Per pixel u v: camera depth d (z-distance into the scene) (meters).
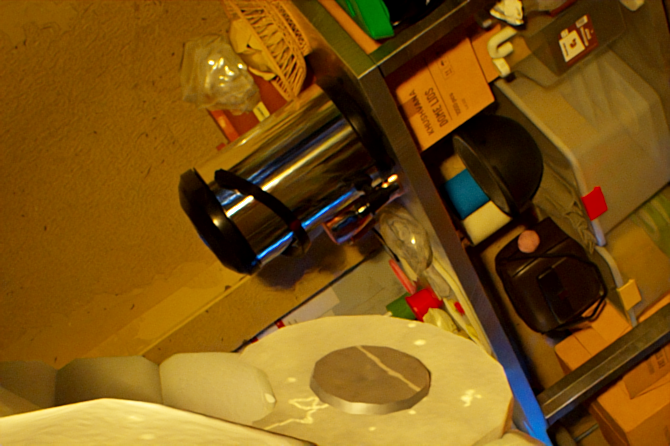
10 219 3.939
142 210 4.137
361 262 4.703
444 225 3.414
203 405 0.073
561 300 4.045
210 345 4.448
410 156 3.214
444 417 0.074
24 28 3.586
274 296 4.442
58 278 4.152
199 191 3.133
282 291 4.445
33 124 3.778
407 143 3.184
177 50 3.842
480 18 3.323
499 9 3.145
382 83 3.037
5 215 3.922
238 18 3.265
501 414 0.075
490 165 3.616
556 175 3.733
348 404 0.074
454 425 0.074
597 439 6.104
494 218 4.349
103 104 3.841
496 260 4.029
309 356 0.078
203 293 4.359
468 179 4.241
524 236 3.928
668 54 3.406
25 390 0.073
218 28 3.859
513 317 5.285
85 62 3.732
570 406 4.174
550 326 4.123
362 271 4.733
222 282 4.356
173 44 3.824
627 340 4.250
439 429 0.073
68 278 4.169
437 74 3.441
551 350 5.531
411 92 3.437
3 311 4.134
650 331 4.181
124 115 3.896
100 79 3.787
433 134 3.553
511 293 4.039
